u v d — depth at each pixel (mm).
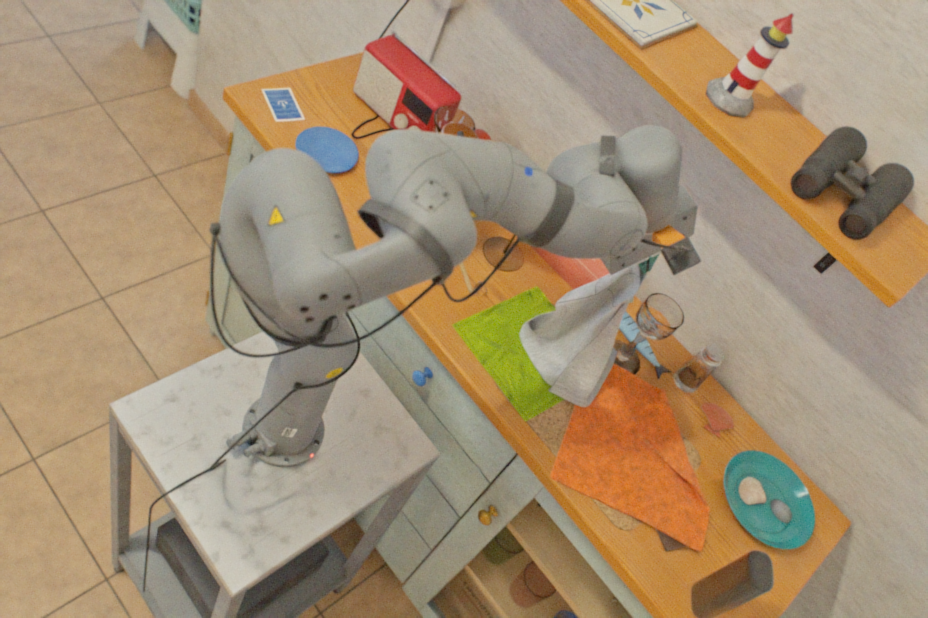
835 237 1031
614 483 1262
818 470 1414
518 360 1347
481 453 1388
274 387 1093
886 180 1057
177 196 2388
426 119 1498
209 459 1192
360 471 1259
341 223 763
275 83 1553
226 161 2529
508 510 1397
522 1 1482
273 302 844
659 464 1303
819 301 1288
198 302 2202
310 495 1210
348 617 1850
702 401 1434
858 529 1402
